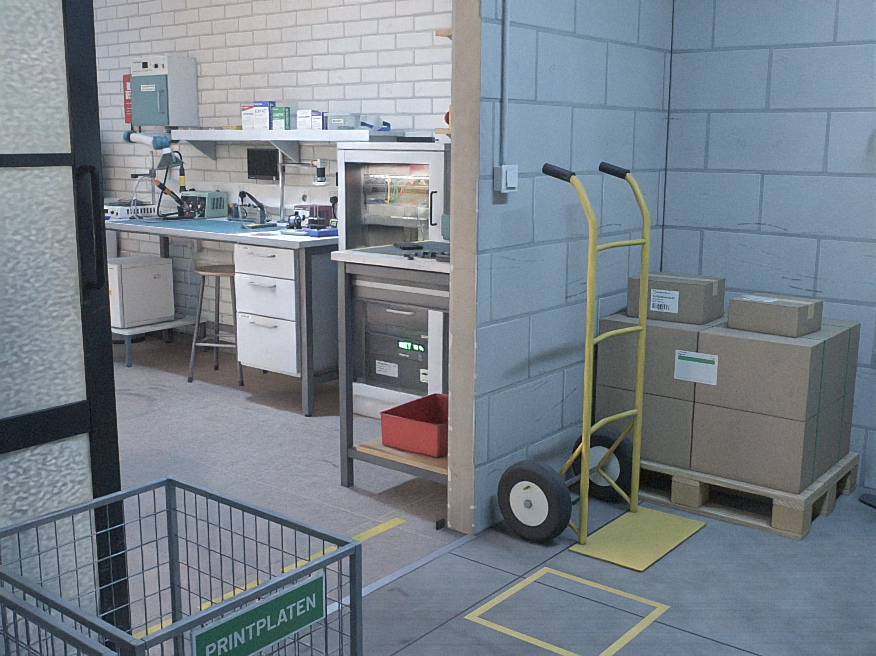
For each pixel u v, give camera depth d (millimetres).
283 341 4371
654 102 3687
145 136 5043
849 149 3394
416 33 4499
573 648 2403
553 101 3136
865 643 2430
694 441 3272
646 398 3361
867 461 3513
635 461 3229
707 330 3226
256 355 4501
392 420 3390
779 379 3059
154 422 4284
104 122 6133
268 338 4431
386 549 2978
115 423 2139
